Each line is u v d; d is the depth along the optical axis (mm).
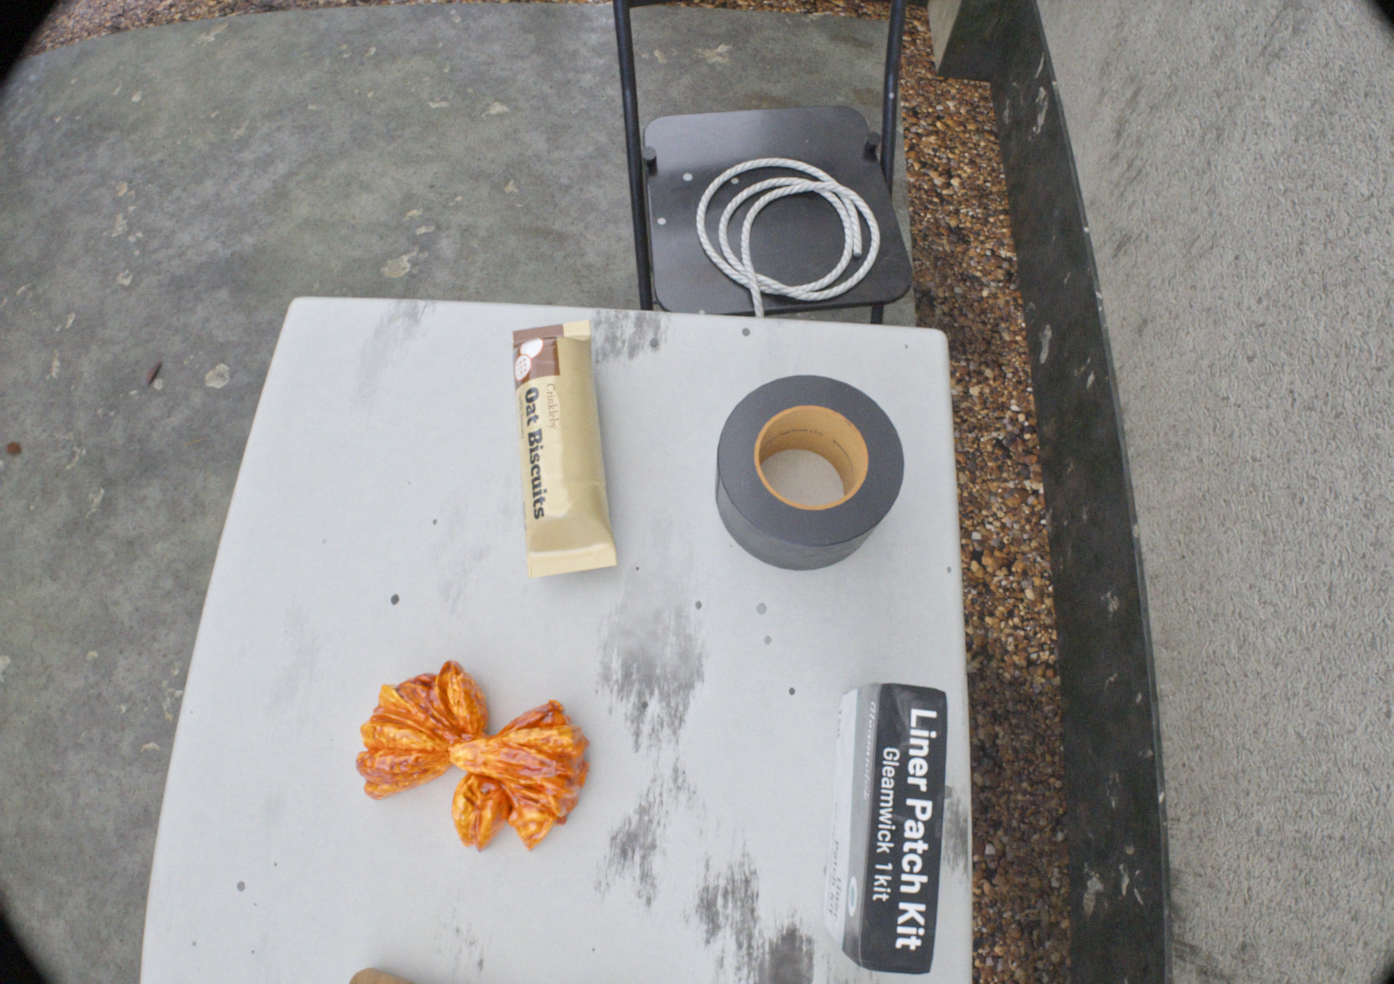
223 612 537
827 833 496
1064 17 1339
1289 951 663
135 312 1480
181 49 1776
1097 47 1210
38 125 1696
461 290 1505
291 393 601
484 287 1508
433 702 485
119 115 1692
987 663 1268
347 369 610
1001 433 1420
